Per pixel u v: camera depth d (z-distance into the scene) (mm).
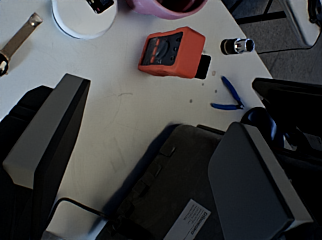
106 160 471
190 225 322
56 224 421
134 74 494
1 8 363
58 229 423
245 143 65
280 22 1768
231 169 67
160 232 346
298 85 448
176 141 473
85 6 391
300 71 1947
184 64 386
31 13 389
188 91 565
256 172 56
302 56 1956
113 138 477
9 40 373
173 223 343
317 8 815
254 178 56
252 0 1590
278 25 1754
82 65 440
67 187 432
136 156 504
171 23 534
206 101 594
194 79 572
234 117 648
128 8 481
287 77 1841
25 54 388
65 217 430
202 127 489
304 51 1973
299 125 490
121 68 480
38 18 392
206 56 469
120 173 487
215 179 74
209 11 588
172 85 542
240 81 654
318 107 417
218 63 609
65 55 424
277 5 1744
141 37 498
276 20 1739
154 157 489
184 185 383
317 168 265
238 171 64
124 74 483
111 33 466
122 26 476
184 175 399
